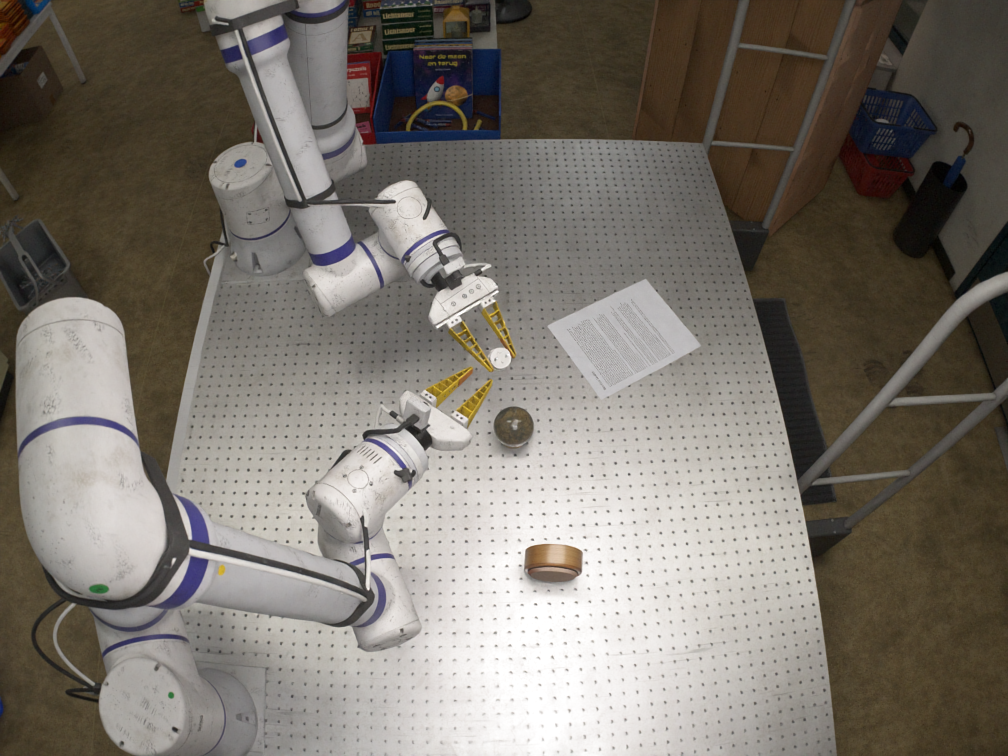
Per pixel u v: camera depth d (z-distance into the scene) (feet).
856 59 6.914
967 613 6.628
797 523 4.254
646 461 4.493
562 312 5.097
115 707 2.728
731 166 8.996
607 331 5.012
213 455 4.482
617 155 5.999
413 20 7.772
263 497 4.338
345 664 3.804
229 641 3.839
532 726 3.634
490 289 3.854
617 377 4.815
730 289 5.231
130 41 12.781
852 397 8.154
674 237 5.496
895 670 6.359
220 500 4.317
